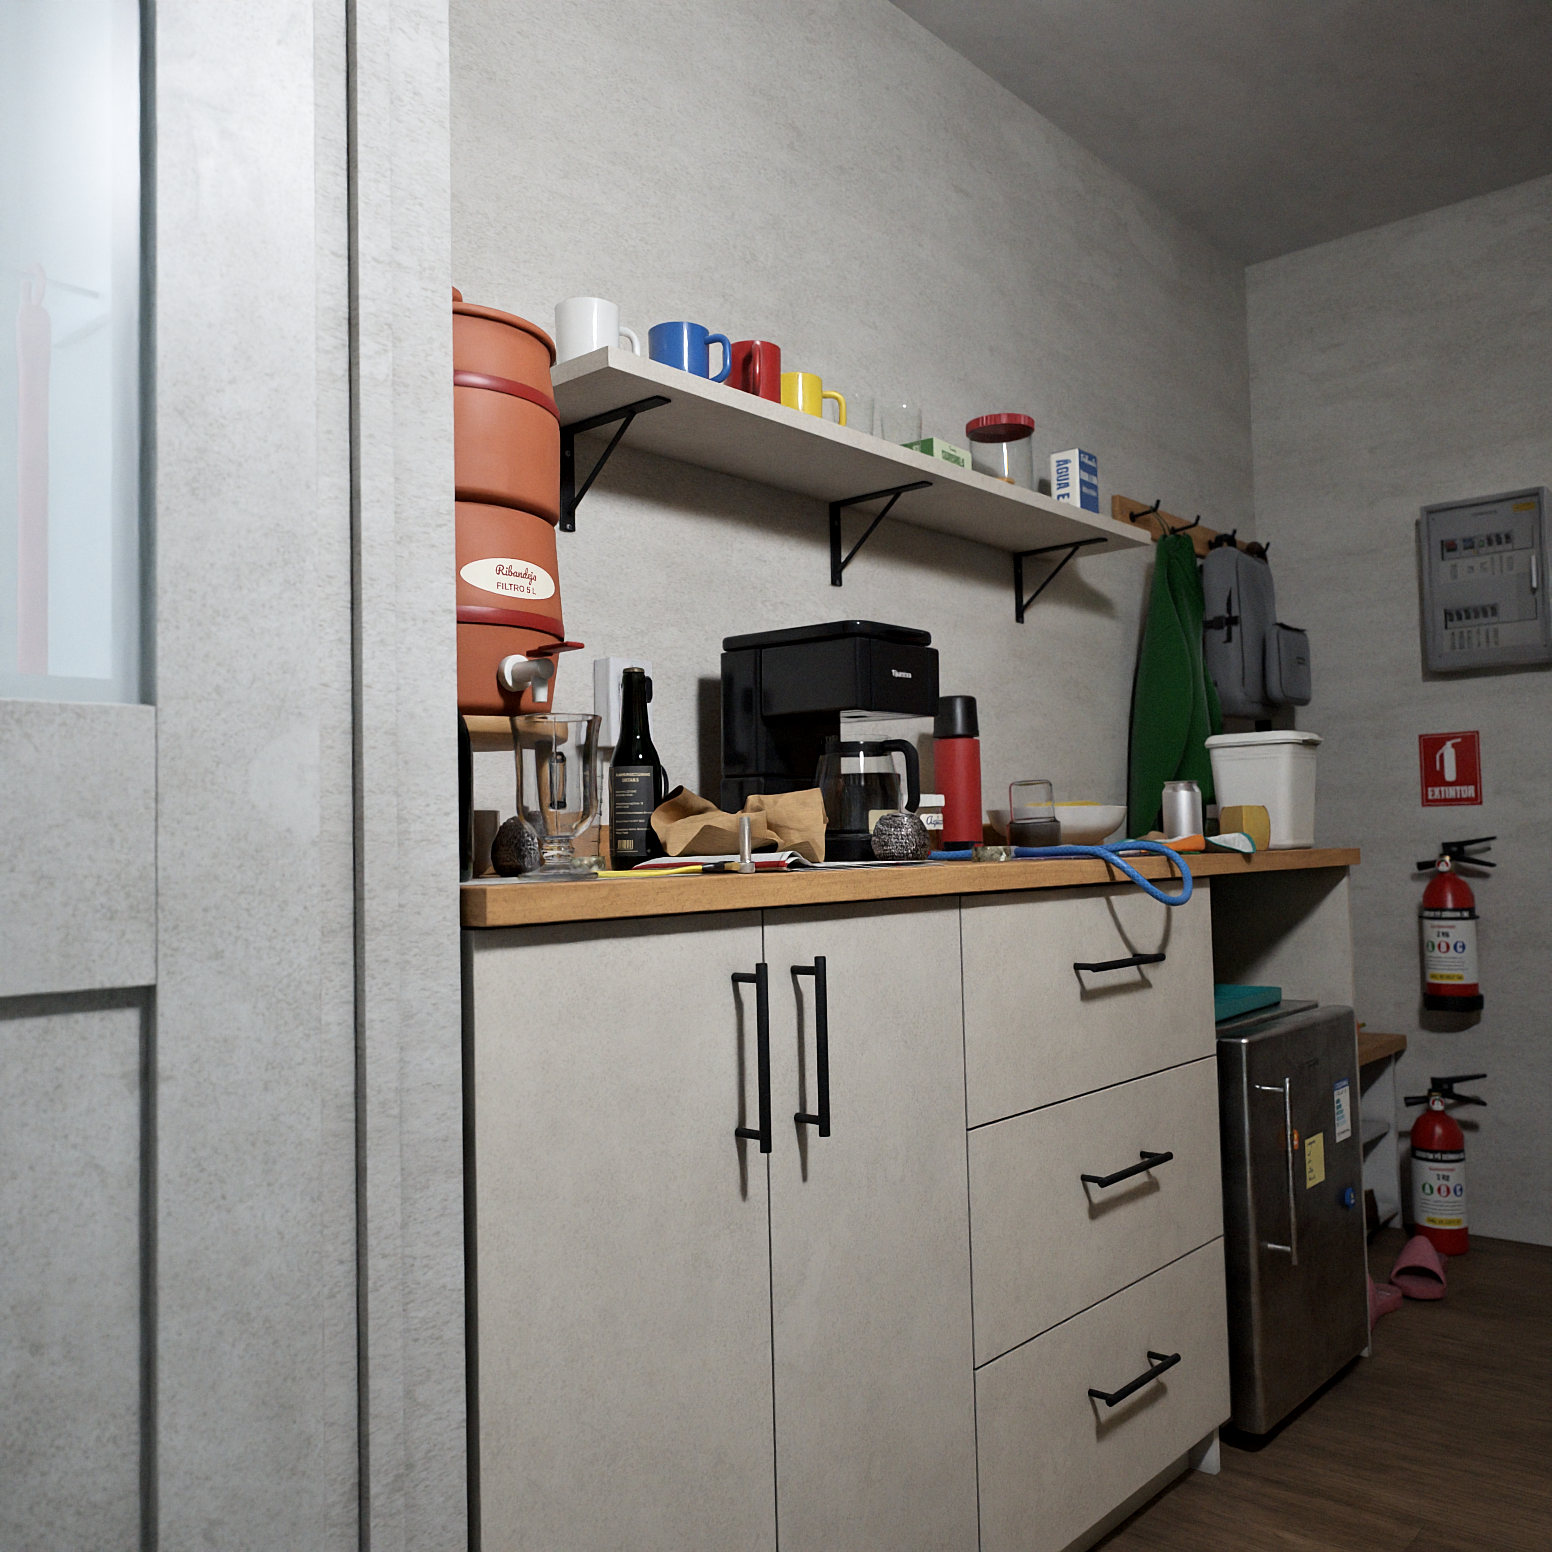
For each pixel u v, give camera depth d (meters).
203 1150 0.848
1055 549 2.580
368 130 1.003
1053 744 2.706
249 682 0.882
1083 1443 1.682
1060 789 2.717
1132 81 2.681
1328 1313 2.235
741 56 2.103
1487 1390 2.276
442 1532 1.003
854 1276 1.367
